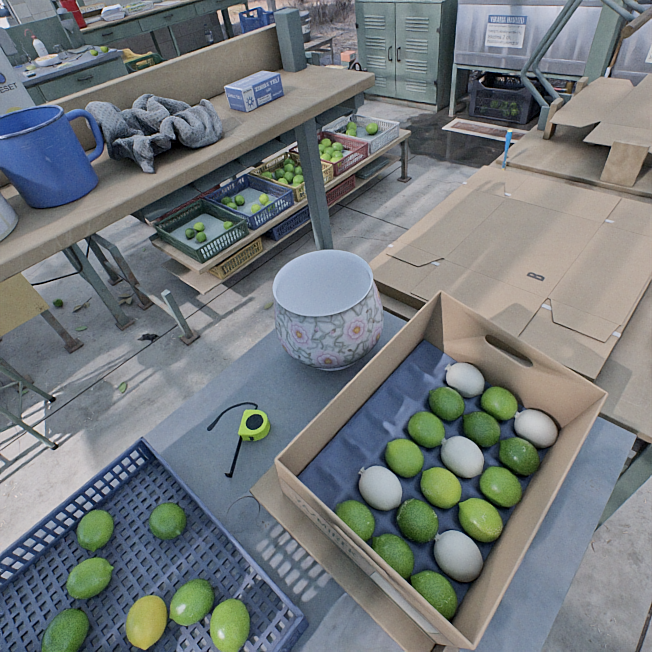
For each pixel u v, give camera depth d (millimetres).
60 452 1823
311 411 866
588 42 2875
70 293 2629
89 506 776
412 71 3856
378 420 721
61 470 1761
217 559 683
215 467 803
